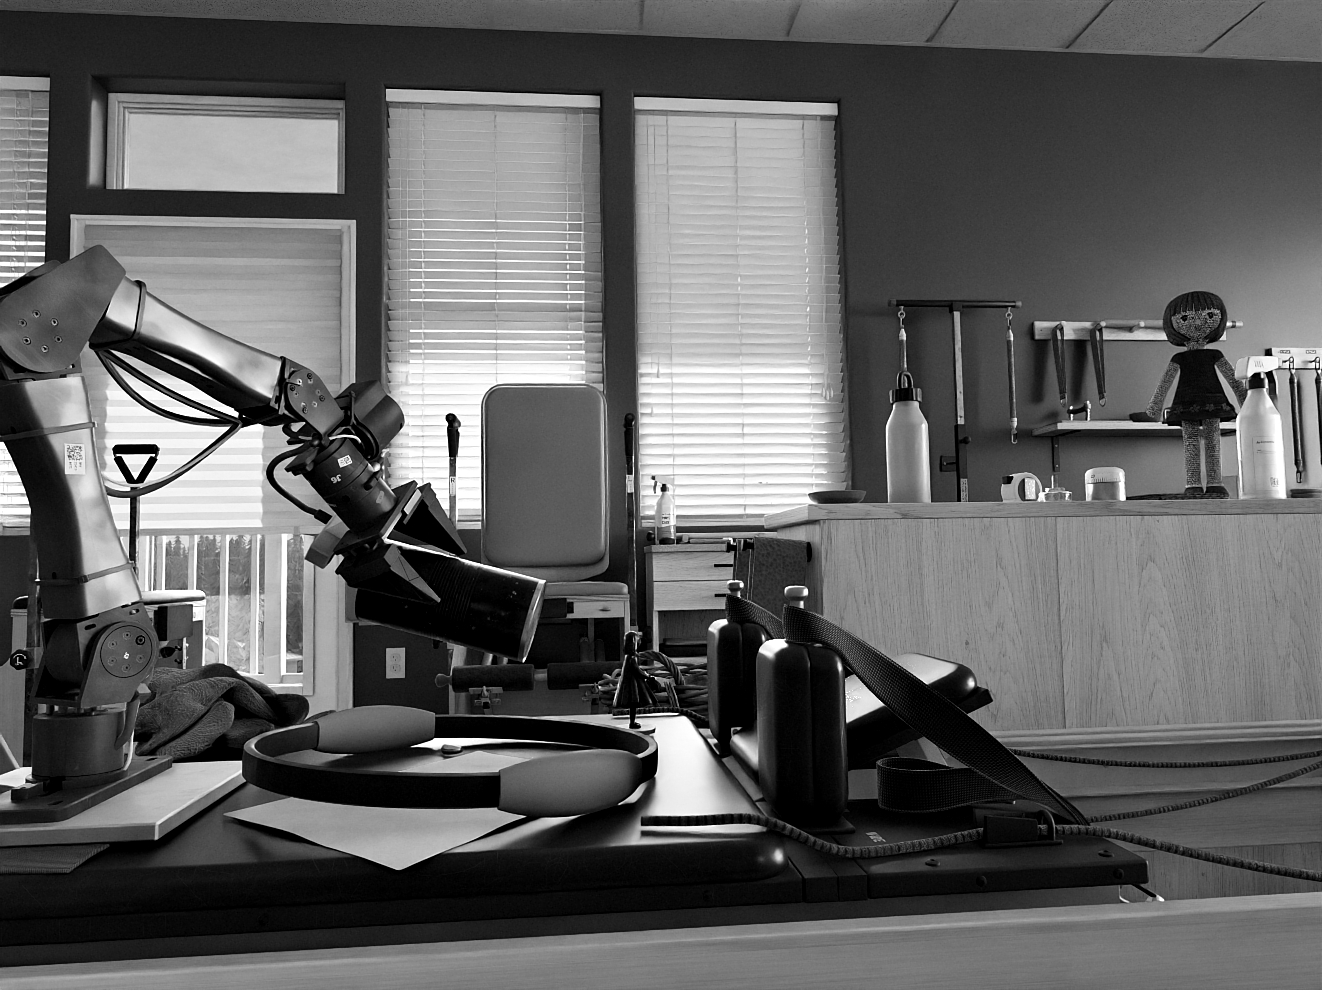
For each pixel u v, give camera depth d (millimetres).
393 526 1006
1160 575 1501
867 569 1453
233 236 3518
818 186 3873
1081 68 3939
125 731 757
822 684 757
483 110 3755
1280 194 3990
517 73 3695
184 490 3435
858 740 866
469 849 644
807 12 3632
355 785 672
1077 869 670
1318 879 745
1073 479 3806
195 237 3506
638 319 3755
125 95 3665
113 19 3553
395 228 3699
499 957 592
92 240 3474
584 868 633
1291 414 3923
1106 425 3624
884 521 1462
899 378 1557
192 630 3113
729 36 3777
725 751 1069
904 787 808
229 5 3519
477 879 625
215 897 608
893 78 3852
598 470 3398
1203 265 3931
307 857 633
